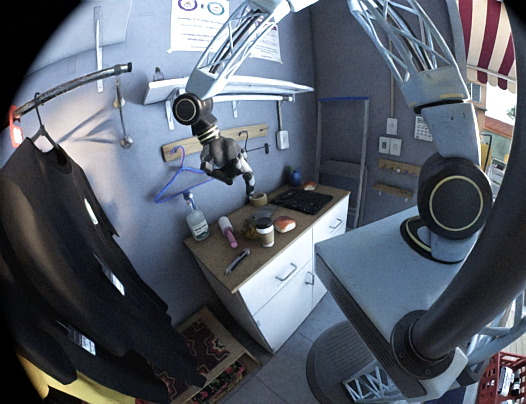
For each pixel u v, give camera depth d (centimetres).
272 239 64.1
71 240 13.9
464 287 7.7
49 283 6.0
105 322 12.9
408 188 108.1
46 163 8.2
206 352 65.4
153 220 58.9
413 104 18.9
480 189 15.1
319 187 112.7
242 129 78.9
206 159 37.7
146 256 59.0
